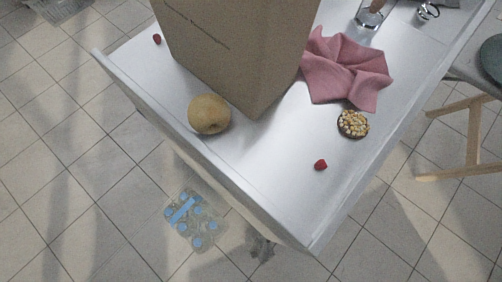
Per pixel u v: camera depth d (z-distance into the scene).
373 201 1.240
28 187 1.276
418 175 1.258
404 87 0.491
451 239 1.168
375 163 0.392
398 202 1.238
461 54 0.497
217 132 0.435
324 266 1.125
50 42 1.673
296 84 0.495
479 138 1.087
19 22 1.749
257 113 0.439
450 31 0.550
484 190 1.260
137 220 1.209
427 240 1.167
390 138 0.409
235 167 0.427
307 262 1.132
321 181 0.416
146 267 1.126
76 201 1.247
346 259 1.136
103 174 1.302
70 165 1.323
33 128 1.413
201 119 0.388
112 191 1.266
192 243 0.920
